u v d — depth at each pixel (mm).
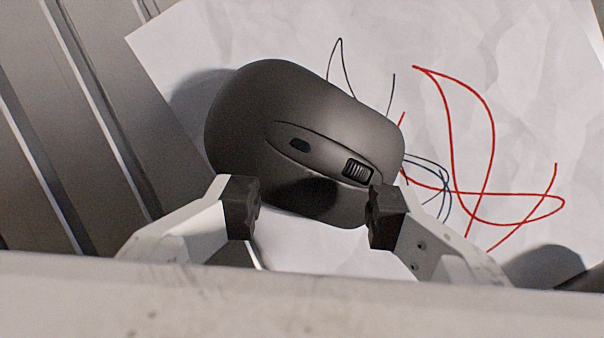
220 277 51
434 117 146
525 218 151
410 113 145
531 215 151
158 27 141
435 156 148
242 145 108
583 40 143
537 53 143
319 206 119
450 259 66
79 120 144
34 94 143
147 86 143
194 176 147
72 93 143
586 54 144
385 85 144
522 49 143
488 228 151
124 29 141
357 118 116
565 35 143
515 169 149
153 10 152
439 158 148
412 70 144
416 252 82
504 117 146
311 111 108
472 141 147
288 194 113
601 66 144
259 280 51
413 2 141
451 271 63
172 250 65
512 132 147
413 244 82
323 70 143
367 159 121
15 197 147
